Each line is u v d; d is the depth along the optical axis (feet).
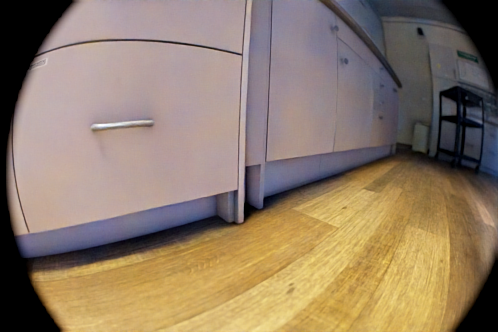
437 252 1.172
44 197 0.674
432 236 1.430
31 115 0.512
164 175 1.255
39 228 0.636
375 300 0.879
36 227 0.616
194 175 1.411
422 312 0.661
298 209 2.156
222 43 1.285
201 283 1.057
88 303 0.646
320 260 1.313
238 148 1.640
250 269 1.222
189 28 1.083
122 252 1.193
